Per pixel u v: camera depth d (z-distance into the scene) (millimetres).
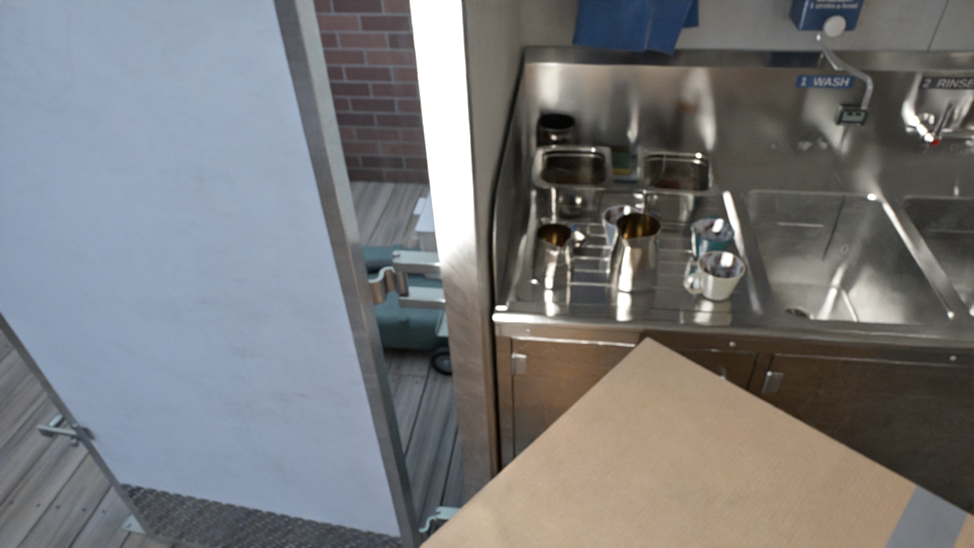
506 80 1253
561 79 1463
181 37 810
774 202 1470
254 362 1196
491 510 853
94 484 1979
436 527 1584
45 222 1079
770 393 1205
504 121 1258
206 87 848
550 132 1441
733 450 913
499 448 1508
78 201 1032
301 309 1077
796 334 1097
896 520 824
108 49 844
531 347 1207
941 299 1163
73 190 1019
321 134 854
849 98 1409
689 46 1422
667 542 811
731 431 939
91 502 1932
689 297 1192
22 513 1911
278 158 894
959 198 1411
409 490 1417
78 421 1478
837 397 1190
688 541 811
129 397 1367
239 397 1278
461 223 946
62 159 982
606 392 1003
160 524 1732
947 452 1245
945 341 1070
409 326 2210
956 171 1482
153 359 1260
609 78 1448
